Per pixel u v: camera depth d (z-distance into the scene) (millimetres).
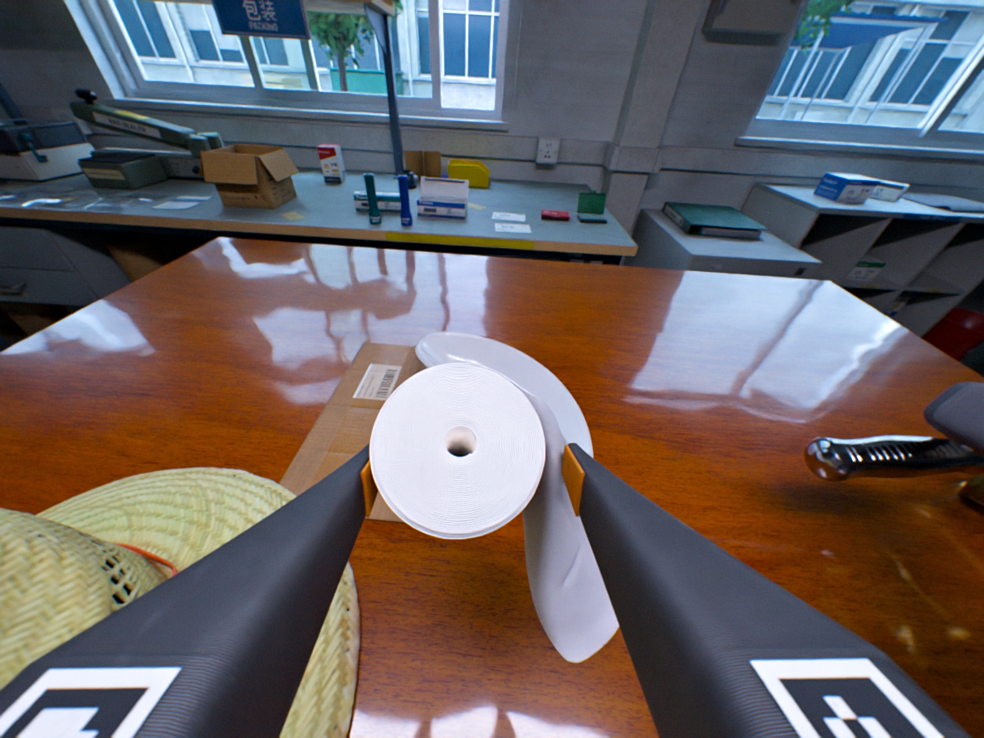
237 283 716
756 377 558
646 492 389
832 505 388
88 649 50
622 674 267
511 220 1064
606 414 479
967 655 287
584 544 152
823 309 752
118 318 600
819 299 789
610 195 1449
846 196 1248
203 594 60
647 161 1343
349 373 513
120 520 306
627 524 81
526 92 1333
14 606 170
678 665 56
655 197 1555
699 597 61
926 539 362
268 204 1030
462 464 108
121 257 1161
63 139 1184
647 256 1463
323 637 262
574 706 252
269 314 632
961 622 305
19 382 472
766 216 1416
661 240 1350
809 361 600
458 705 249
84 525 305
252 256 821
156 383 483
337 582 86
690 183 1513
